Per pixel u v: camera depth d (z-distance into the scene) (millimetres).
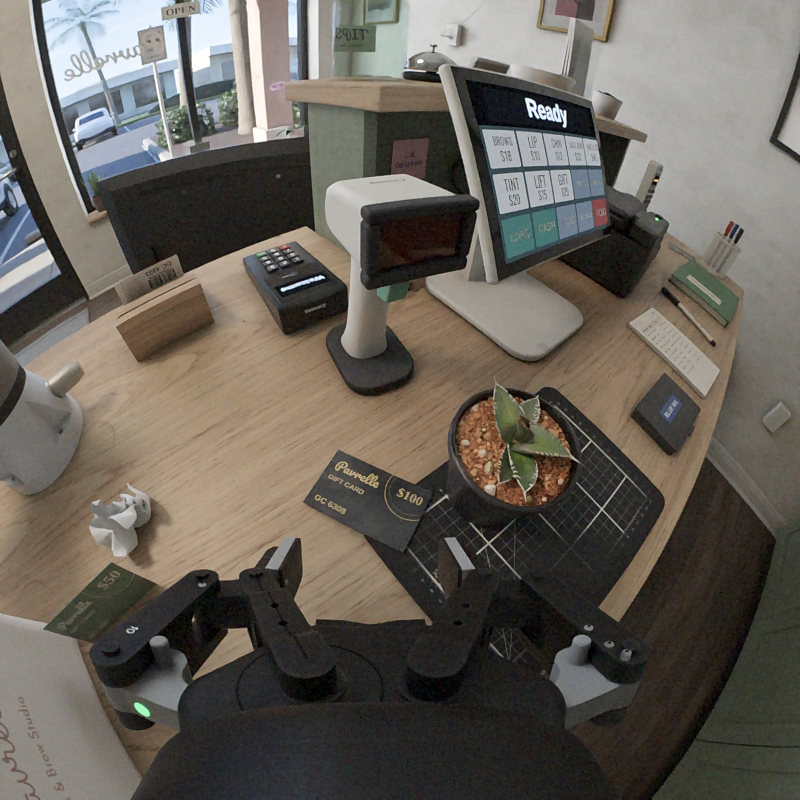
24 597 170
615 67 692
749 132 480
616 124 492
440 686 53
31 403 216
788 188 471
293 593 129
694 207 803
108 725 126
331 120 331
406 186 184
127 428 286
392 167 480
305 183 1202
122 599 183
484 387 337
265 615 76
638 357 383
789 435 789
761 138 457
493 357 362
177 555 224
